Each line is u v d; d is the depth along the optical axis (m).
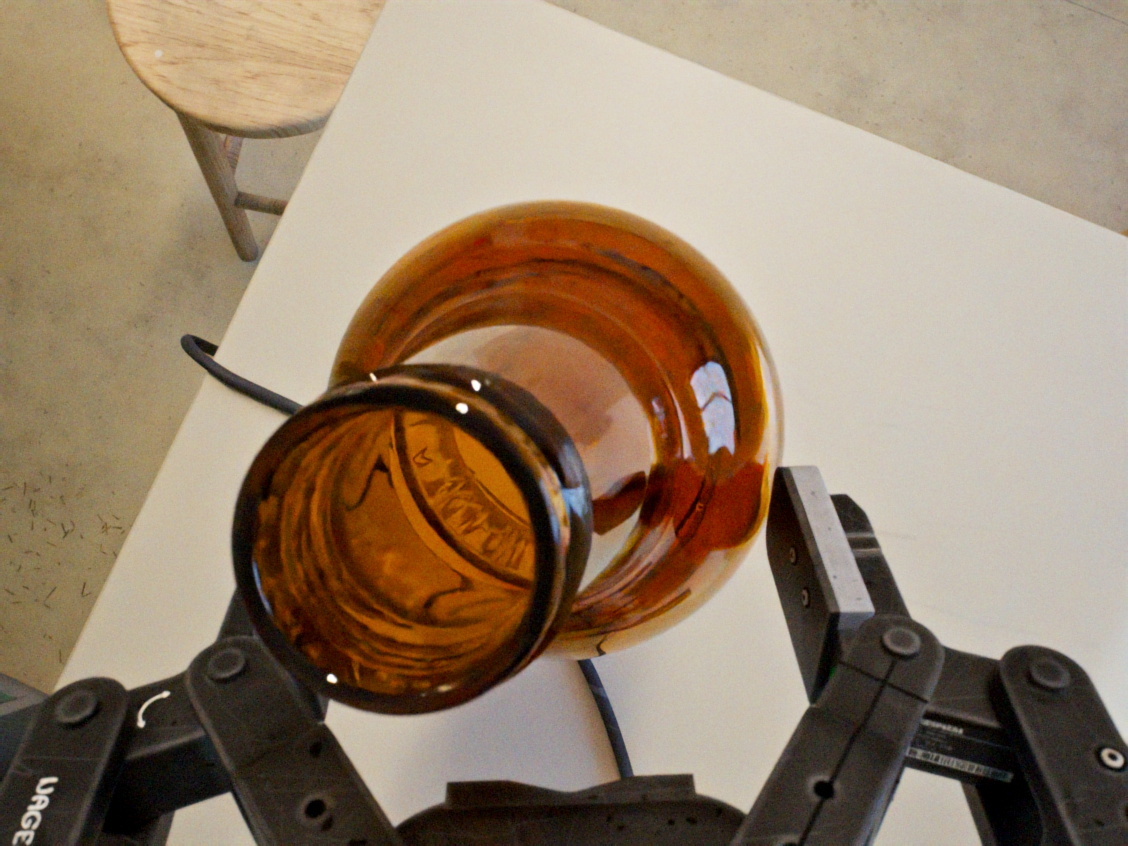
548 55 0.488
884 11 1.261
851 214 0.476
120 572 0.465
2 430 1.229
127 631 0.462
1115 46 1.248
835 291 0.472
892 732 0.115
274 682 0.123
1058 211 0.474
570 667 0.456
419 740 0.454
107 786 0.113
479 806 0.110
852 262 0.473
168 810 0.128
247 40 0.804
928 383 0.466
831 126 0.481
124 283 1.246
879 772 0.105
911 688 0.121
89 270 1.249
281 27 0.805
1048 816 0.109
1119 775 0.110
